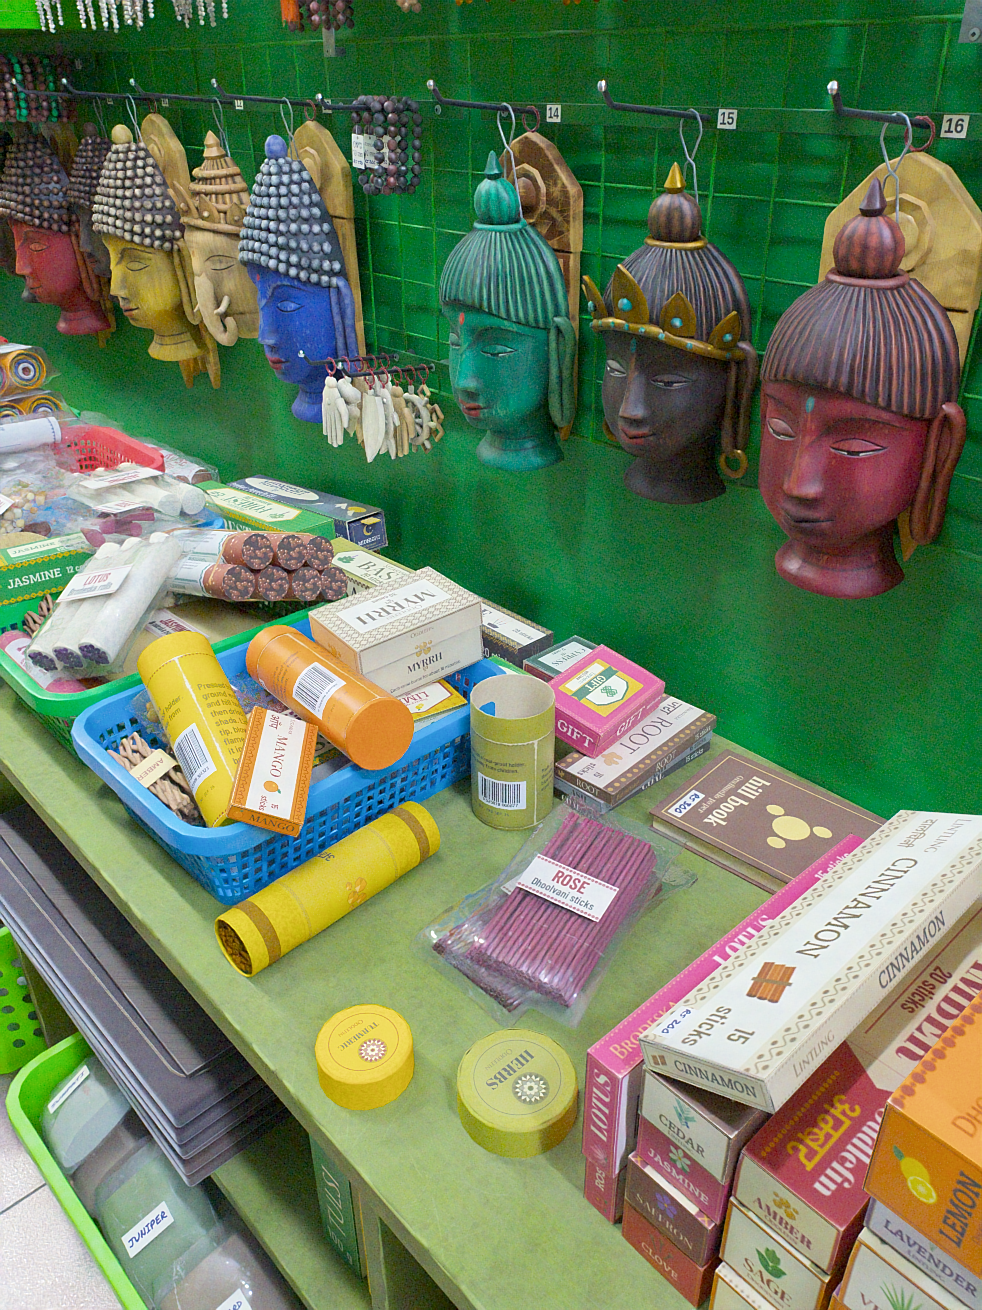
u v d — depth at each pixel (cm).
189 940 71.3
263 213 100.1
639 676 88.0
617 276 70.7
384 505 120.6
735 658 88.6
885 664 77.7
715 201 75.0
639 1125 48.6
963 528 69.6
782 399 64.3
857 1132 44.3
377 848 73.4
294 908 68.6
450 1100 60.1
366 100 87.0
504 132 87.6
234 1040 65.9
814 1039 42.3
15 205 141.2
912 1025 49.2
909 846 54.9
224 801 69.7
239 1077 82.1
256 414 135.6
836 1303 41.9
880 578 69.9
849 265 60.8
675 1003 50.9
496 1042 60.8
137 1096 85.2
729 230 75.0
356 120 89.3
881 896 50.8
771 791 82.5
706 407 74.5
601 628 99.9
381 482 119.4
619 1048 48.6
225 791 69.9
